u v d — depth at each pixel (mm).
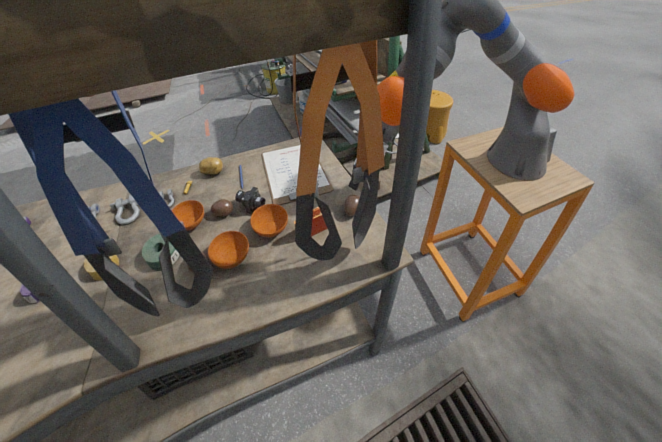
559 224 991
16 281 701
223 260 770
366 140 593
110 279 537
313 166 569
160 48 343
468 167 1082
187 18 342
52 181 393
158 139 2904
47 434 540
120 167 427
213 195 1027
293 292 682
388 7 435
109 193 1047
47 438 799
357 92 534
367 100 549
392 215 633
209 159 1110
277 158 1198
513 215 854
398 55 1739
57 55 301
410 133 512
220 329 601
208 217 932
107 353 473
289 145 1283
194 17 344
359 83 528
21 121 372
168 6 328
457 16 819
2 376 527
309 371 922
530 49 808
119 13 311
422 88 473
